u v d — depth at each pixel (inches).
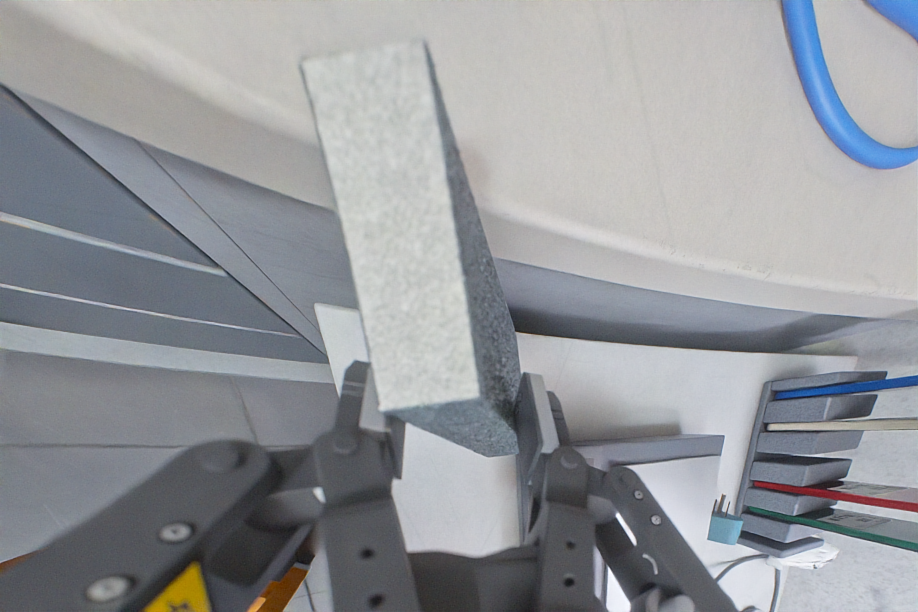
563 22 4.10
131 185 5.35
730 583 17.28
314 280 7.73
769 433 13.57
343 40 3.40
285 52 3.28
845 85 6.12
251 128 3.41
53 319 13.53
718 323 11.53
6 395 25.26
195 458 2.29
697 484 10.58
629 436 11.16
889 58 6.36
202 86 3.18
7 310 13.03
